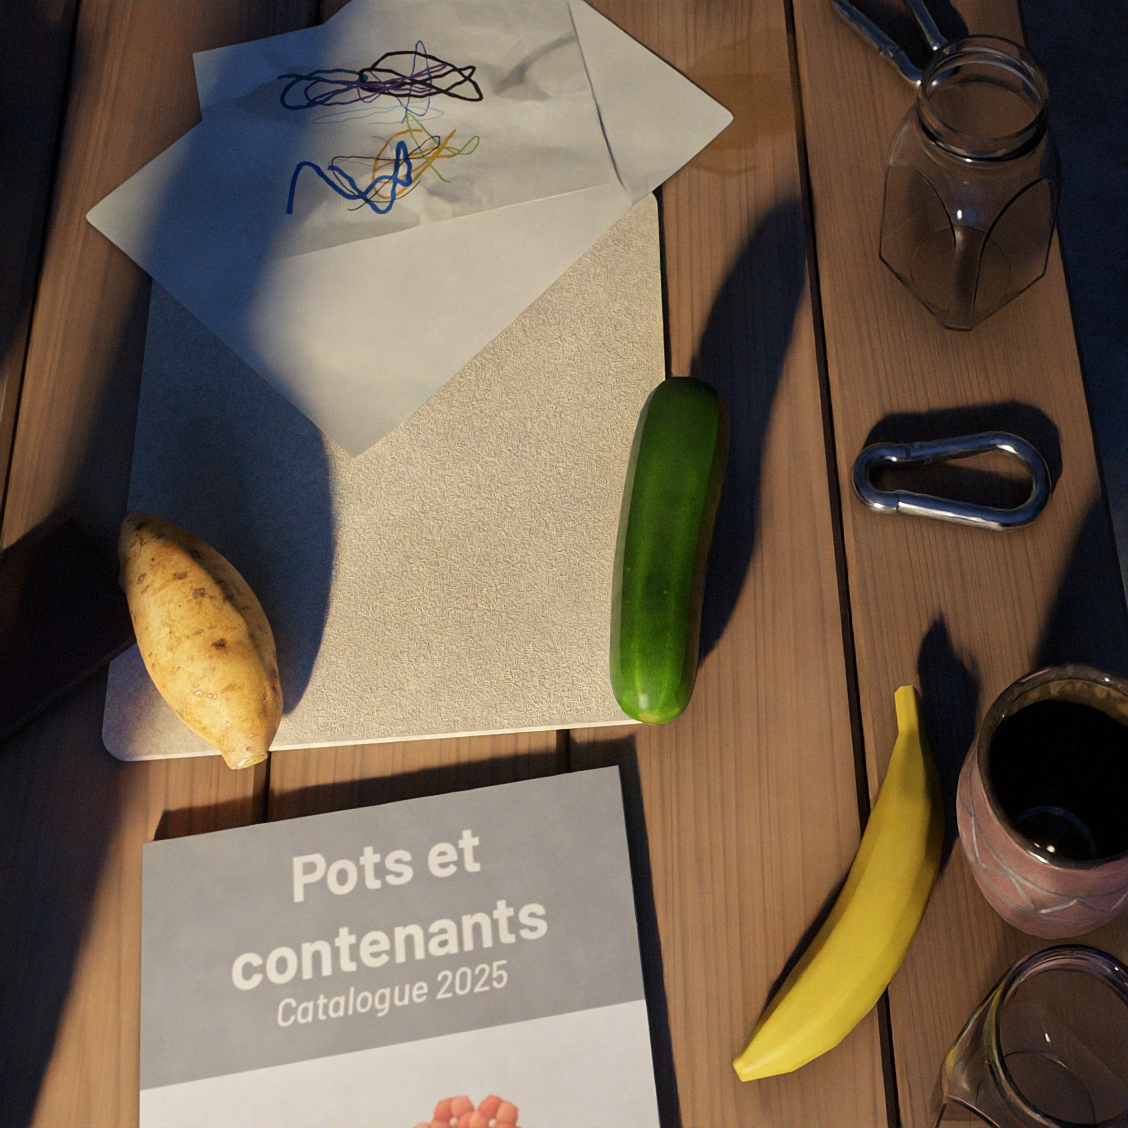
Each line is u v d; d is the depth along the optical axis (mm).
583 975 627
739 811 665
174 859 641
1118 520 1617
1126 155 1811
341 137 802
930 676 693
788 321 767
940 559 716
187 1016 615
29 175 788
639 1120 605
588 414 737
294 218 776
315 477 719
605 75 825
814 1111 616
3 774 662
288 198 782
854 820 665
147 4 836
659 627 646
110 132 801
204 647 632
